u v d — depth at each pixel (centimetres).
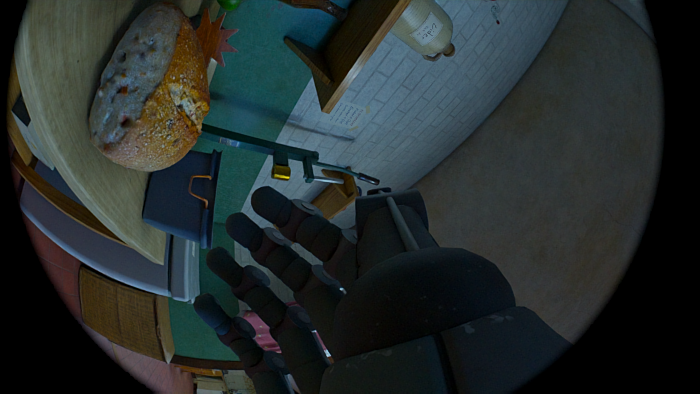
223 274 6.9
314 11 54.0
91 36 5.7
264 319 5.7
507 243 77.2
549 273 41.8
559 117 69.9
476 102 102.3
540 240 58.8
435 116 100.8
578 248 32.3
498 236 84.6
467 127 118.6
